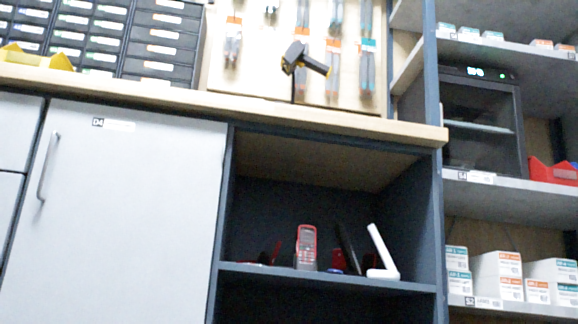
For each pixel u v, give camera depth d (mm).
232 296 1562
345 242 1349
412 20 1952
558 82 1697
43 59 1198
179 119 1163
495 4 1809
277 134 1227
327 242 1667
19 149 1082
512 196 1456
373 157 1382
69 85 1113
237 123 1203
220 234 1106
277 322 1556
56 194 1062
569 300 1334
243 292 1571
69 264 1018
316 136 1224
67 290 1001
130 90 1132
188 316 1019
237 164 1577
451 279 1287
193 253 1064
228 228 1478
